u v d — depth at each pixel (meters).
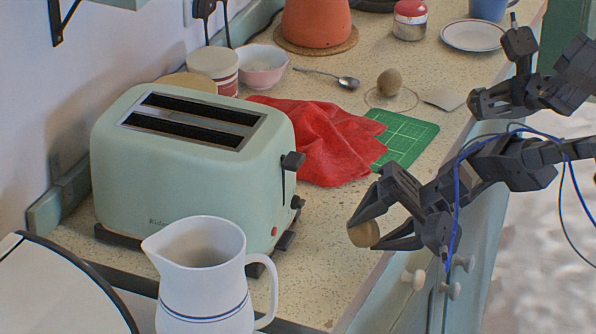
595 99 3.661
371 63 2.283
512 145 1.612
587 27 3.201
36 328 1.482
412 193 1.685
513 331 1.751
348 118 2.094
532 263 1.879
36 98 1.763
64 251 1.570
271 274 1.561
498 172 1.624
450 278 2.293
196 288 1.502
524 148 1.565
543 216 1.978
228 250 1.583
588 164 2.103
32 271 1.537
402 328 2.034
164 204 1.734
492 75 2.248
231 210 1.699
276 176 1.721
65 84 1.825
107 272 1.792
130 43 1.977
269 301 1.723
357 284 1.754
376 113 2.131
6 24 1.652
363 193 1.939
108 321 1.559
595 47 1.830
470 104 2.036
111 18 1.903
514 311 1.786
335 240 1.839
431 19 2.430
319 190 1.945
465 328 2.596
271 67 2.212
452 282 2.318
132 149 1.708
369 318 1.825
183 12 2.122
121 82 1.980
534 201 2.012
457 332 2.525
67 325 1.511
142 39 2.010
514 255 1.895
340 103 2.164
